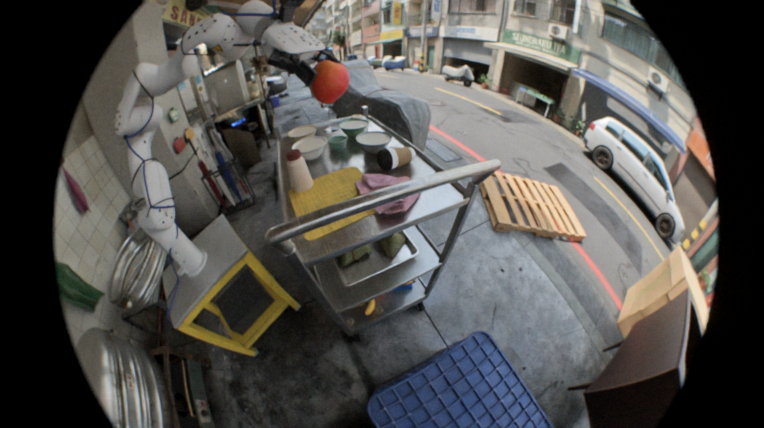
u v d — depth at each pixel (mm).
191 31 103
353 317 876
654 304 433
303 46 220
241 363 794
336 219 250
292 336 953
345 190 494
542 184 1828
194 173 1196
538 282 1165
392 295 954
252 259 605
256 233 1432
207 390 613
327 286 652
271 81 4768
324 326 1010
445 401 438
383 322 1040
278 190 1792
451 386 464
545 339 890
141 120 168
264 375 778
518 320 1002
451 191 503
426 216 422
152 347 590
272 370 807
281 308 866
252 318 764
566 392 615
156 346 638
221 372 722
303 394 746
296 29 214
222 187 1379
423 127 1214
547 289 1121
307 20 2884
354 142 685
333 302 616
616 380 282
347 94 1646
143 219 261
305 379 803
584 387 498
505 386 442
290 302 911
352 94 1591
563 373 708
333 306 568
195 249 485
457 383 468
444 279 1215
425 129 1232
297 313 1020
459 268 1265
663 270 469
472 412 402
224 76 1373
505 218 1424
